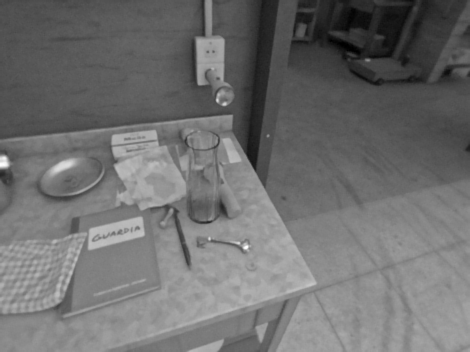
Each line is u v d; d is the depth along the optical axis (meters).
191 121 0.836
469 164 2.145
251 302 0.467
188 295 0.471
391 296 1.271
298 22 4.843
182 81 0.768
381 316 1.197
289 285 0.494
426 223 1.638
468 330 1.167
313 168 2.005
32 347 0.398
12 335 0.409
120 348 0.412
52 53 0.629
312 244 1.479
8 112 0.678
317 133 2.401
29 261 0.495
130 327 0.427
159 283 0.469
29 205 0.611
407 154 2.212
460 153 2.264
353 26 4.582
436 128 2.586
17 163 0.722
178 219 0.590
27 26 0.584
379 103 2.967
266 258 0.536
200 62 0.710
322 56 4.240
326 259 1.410
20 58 0.616
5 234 0.548
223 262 0.524
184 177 0.711
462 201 1.805
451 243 1.529
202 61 0.710
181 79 0.763
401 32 3.750
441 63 3.391
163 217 0.603
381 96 3.122
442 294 1.290
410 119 2.705
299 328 1.143
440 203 1.780
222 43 0.697
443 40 3.238
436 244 1.519
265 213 0.627
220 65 0.732
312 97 3.001
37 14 0.577
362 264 1.397
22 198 0.626
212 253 0.538
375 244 1.499
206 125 0.862
